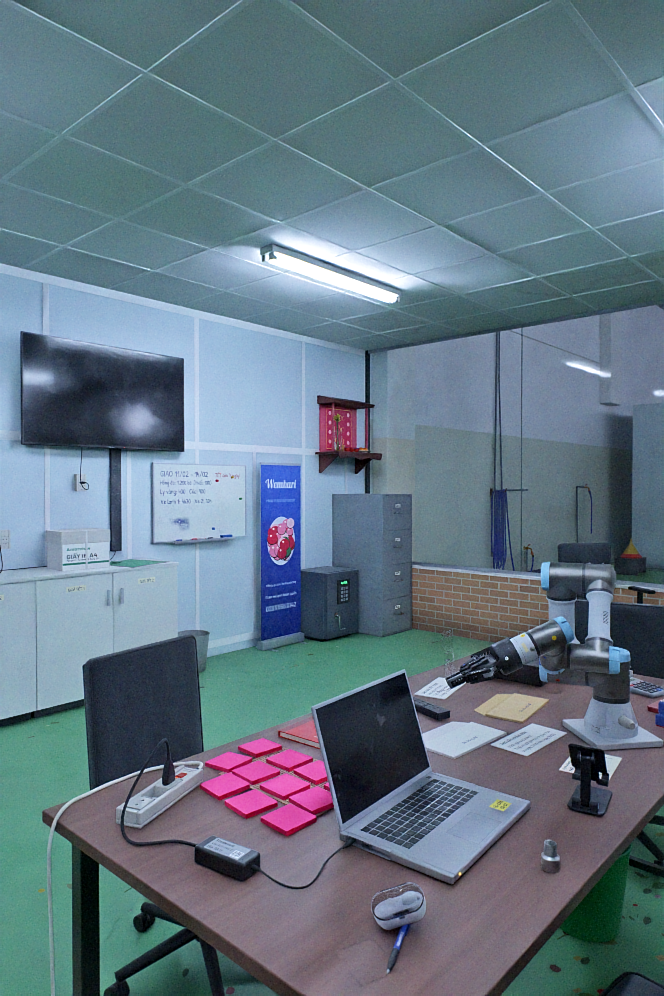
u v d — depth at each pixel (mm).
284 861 1152
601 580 1664
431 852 1149
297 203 3340
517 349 9492
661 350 14443
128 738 1999
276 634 5846
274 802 1345
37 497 4428
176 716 2163
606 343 11719
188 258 4136
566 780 1469
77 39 2109
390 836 1200
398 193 3226
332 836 1234
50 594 4043
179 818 1302
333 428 6328
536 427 9969
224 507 5566
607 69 2267
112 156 2856
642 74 2295
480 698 2037
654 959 1977
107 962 1966
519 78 2317
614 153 2839
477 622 6094
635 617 2825
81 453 4585
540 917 1002
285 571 5919
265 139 2723
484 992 854
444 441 8108
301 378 6255
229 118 2562
